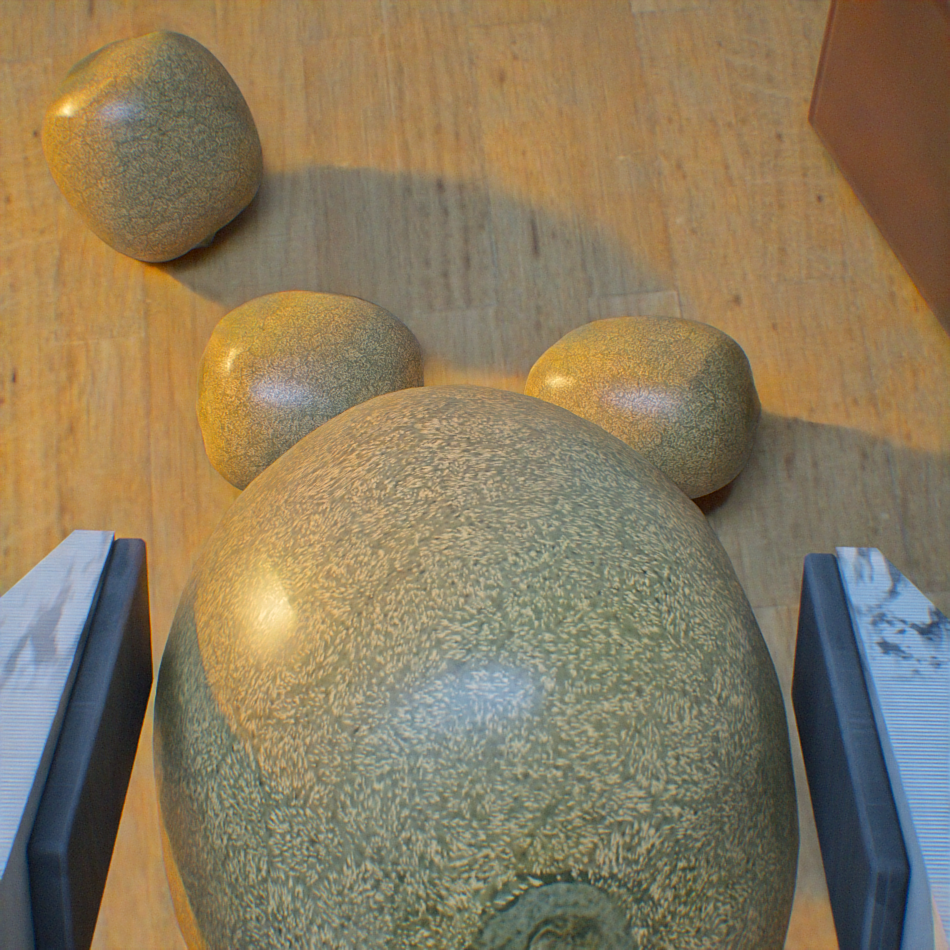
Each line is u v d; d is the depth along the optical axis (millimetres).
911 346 552
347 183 576
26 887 123
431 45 596
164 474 539
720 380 499
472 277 563
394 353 515
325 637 132
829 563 149
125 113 532
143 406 547
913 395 545
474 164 578
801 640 151
